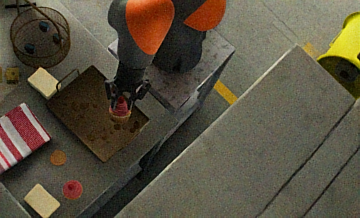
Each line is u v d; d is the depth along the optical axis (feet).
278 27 9.741
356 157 3.354
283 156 3.244
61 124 5.383
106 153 5.351
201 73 6.387
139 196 2.952
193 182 3.051
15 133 5.200
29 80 5.399
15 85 5.442
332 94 3.513
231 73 9.108
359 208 3.208
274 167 3.200
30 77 5.415
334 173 3.271
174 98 6.172
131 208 2.912
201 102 8.217
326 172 3.262
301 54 3.593
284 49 9.563
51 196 4.964
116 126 5.490
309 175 3.228
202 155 3.132
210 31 6.666
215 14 5.134
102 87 5.641
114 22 3.845
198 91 8.826
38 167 5.149
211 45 6.583
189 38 5.799
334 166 3.292
